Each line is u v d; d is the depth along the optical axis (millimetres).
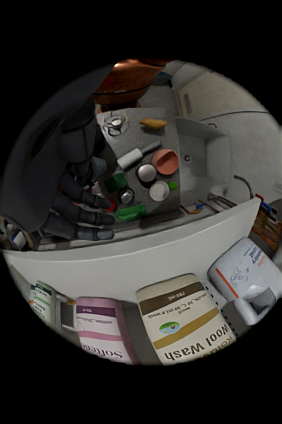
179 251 89
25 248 277
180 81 402
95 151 299
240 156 495
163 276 107
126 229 498
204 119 637
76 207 71
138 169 376
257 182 417
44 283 65
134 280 95
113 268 77
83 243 427
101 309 84
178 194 561
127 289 105
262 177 355
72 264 64
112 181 407
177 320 57
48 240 400
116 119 283
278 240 133
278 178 204
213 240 103
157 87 634
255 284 58
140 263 82
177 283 105
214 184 709
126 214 489
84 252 73
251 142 322
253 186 466
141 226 515
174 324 53
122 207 506
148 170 379
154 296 91
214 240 104
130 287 103
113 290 100
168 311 70
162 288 100
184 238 83
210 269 144
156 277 103
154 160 390
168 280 111
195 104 657
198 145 782
